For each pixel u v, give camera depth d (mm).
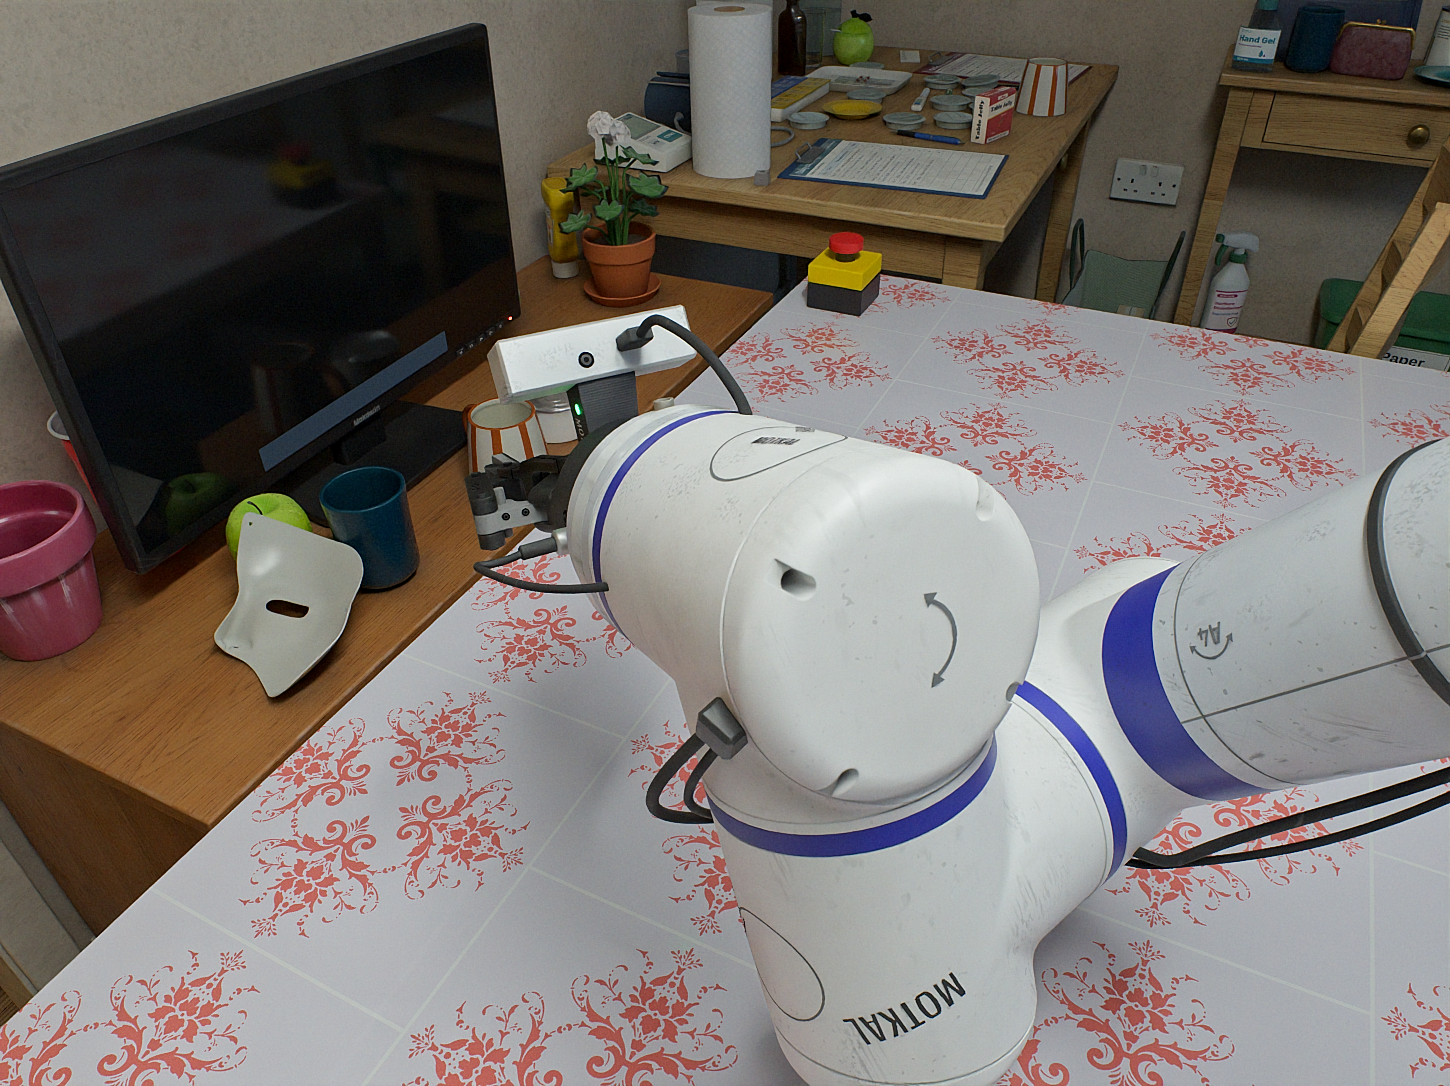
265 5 1132
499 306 1318
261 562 950
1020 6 2212
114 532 902
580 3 1660
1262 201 2214
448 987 532
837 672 266
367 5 1264
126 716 865
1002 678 292
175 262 871
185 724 856
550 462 487
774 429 326
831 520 258
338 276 1049
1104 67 2155
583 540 374
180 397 913
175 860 898
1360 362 1081
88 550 904
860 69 2099
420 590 996
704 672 286
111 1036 512
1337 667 284
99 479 863
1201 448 946
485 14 1462
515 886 582
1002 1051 342
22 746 917
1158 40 2133
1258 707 310
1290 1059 491
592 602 391
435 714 692
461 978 536
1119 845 365
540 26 1582
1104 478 909
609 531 350
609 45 1765
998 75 2001
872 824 298
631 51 1833
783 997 345
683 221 1644
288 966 543
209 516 979
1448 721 269
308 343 1036
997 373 1073
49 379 807
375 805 630
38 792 976
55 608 896
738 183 1551
